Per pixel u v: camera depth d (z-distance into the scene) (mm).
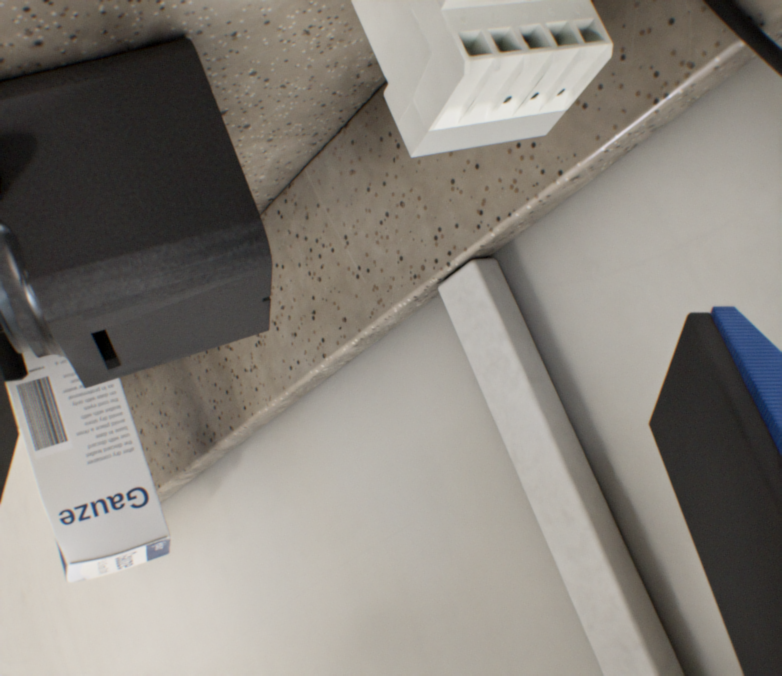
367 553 495
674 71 325
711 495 72
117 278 305
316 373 482
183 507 623
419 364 455
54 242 304
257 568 569
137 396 610
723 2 304
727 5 303
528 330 402
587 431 389
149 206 313
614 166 368
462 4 271
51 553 778
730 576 69
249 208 318
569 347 392
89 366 352
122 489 495
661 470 367
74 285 302
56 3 305
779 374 70
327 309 467
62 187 310
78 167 313
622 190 367
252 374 518
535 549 415
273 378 505
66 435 498
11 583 846
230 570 590
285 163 461
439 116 285
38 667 821
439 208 408
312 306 476
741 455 67
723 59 313
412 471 465
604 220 374
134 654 692
